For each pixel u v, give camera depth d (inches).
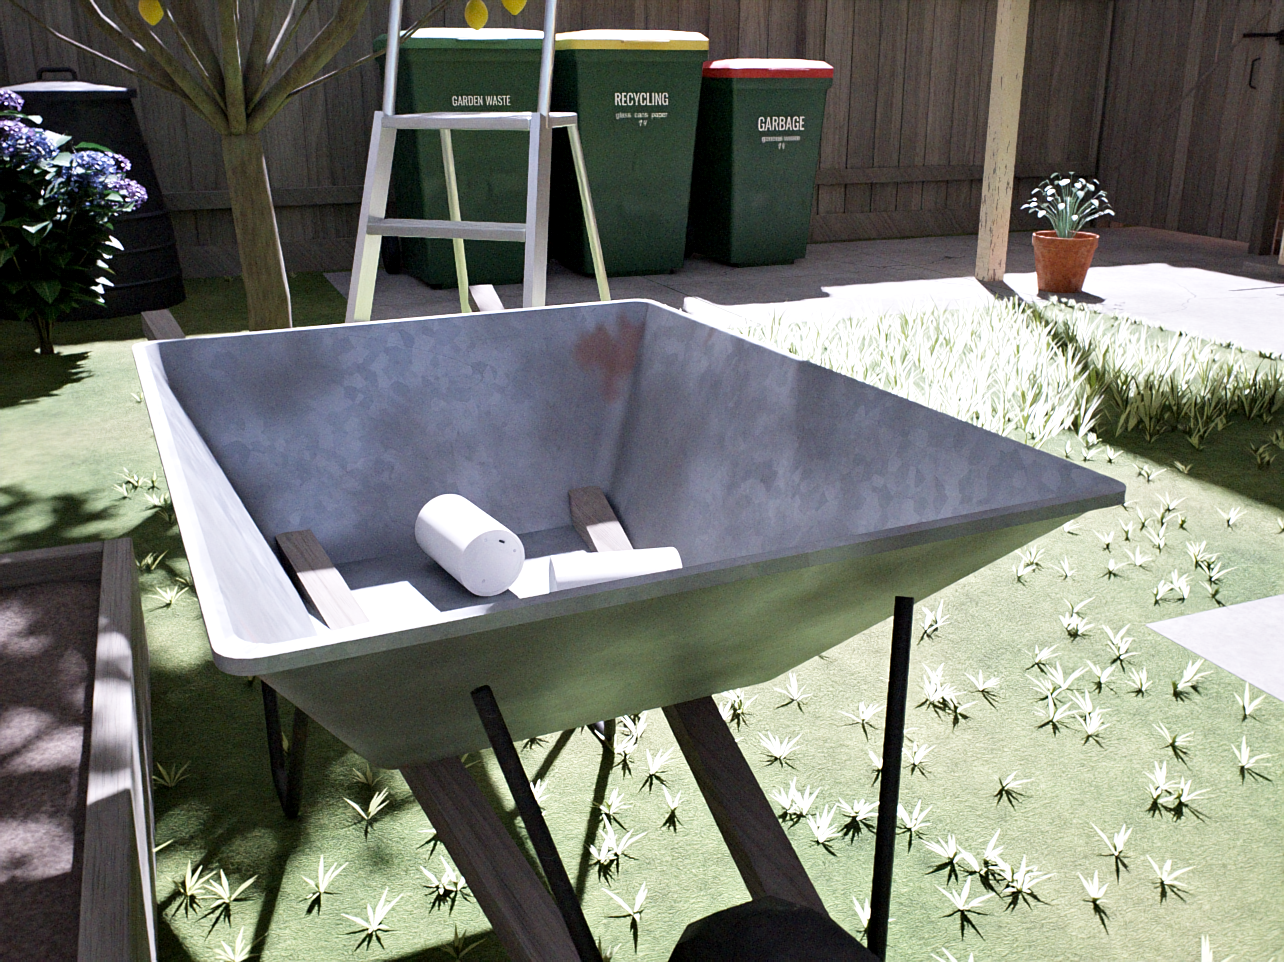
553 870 29.18
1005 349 140.27
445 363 55.92
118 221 171.40
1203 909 50.43
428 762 37.87
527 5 214.43
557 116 90.74
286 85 103.44
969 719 65.48
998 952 48.04
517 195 193.30
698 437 52.29
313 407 53.29
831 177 246.33
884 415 42.38
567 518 57.27
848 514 42.52
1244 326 167.06
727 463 49.84
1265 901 50.89
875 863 33.30
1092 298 187.52
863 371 141.66
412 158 187.99
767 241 215.65
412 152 187.22
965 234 261.83
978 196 263.29
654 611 29.07
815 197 248.62
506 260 196.81
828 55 239.58
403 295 189.73
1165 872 52.21
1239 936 48.82
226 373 52.01
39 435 116.86
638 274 207.64
